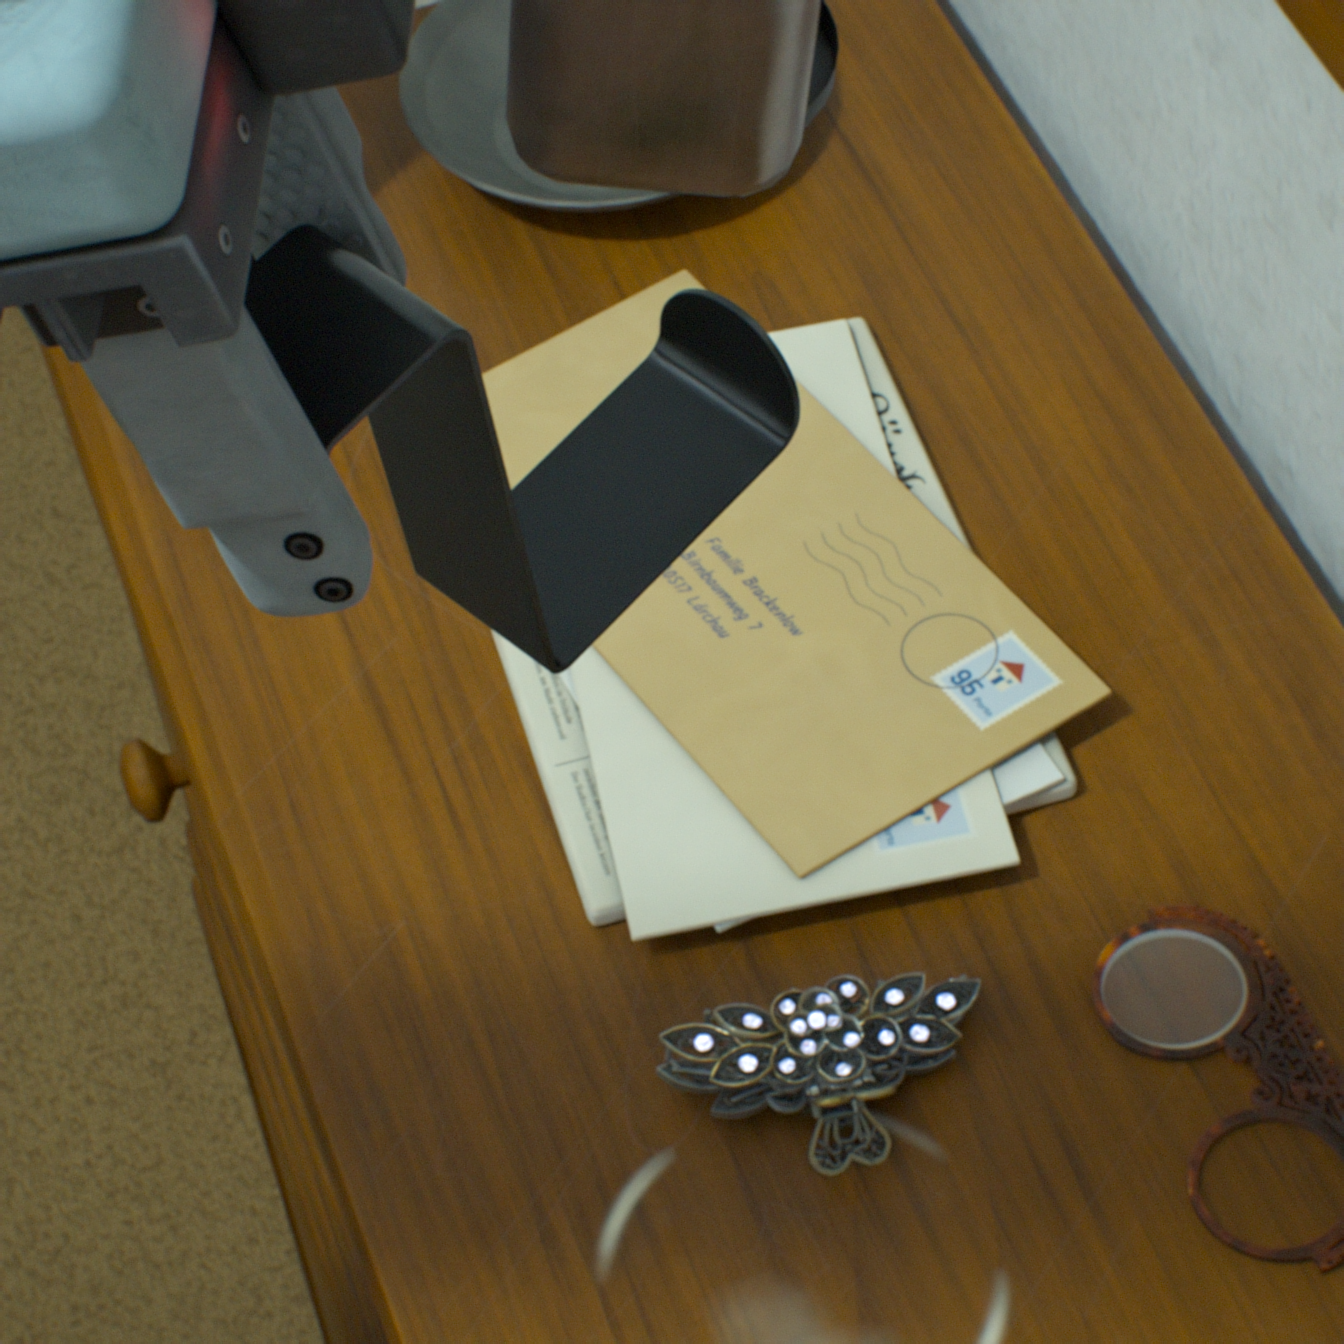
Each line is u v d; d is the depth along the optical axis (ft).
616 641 3.443
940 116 3.971
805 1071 3.108
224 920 4.462
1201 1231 3.039
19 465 7.829
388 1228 3.100
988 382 3.702
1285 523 3.695
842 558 3.492
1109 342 3.728
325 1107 3.200
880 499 3.538
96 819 7.175
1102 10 3.745
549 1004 3.237
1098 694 3.360
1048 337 3.738
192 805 4.513
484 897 3.319
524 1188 3.113
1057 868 3.296
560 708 3.421
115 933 6.988
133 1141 6.673
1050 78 3.977
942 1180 3.089
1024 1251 3.038
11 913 7.037
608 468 2.185
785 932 3.271
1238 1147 3.090
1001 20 4.079
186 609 3.575
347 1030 3.233
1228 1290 3.000
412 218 3.922
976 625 3.425
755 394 2.185
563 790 3.357
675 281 3.757
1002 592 3.449
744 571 3.489
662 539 2.154
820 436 3.599
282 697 3.492
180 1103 6.721
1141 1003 3.194
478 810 3.386
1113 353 3.717
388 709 3.473
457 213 3.923
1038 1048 3.170
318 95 1.819
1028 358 3.721
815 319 3.779
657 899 3.250
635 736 3.375
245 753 3.450
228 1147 6.651
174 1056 6.791
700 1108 3.154
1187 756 3.370
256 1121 6.684
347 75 1.598
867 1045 3.166
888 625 3.432
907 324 3.765
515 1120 3.159
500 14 4.044
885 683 3.386
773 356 2.145
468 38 4.020
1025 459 3.629
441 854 3.355
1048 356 3.721
